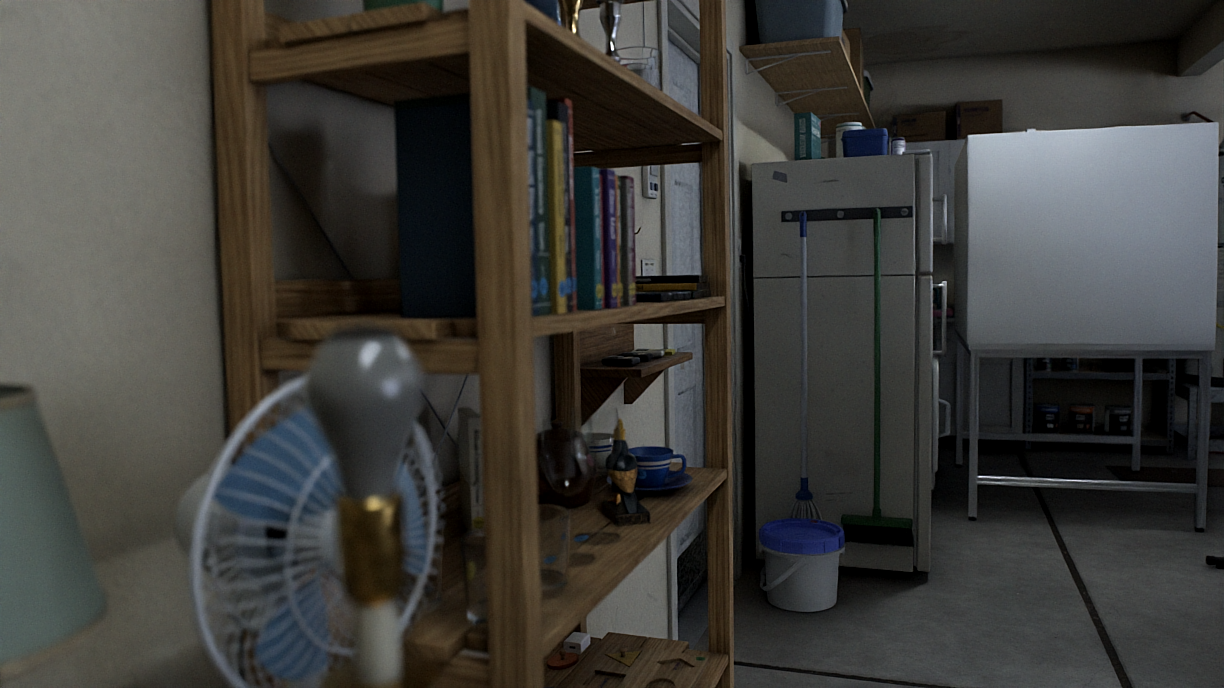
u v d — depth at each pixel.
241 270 0.935
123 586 0.837
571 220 1.029
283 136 1.050
